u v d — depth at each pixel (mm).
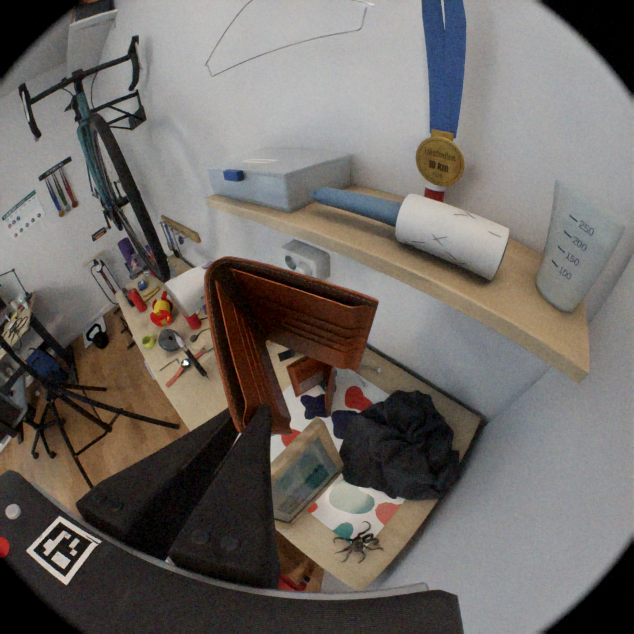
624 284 125
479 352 398
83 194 1426
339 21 181
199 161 656
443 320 423
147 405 1403
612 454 71
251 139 461
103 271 1920
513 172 201
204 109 480
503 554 116
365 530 338
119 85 685
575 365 128
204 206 821
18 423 827
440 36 116
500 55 110
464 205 278
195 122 539
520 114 148
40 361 1268
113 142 374
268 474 72
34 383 1506
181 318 1085
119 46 452
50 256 1400
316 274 537
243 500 53
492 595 78
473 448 436
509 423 331
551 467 146
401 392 523
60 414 1308
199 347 962
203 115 499
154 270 857
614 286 155
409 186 319
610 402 103
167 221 1222
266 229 644
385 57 198
